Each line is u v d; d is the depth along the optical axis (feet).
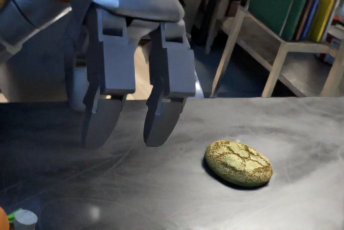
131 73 1.545
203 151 2.517
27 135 2.280
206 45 10.887
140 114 2.627
